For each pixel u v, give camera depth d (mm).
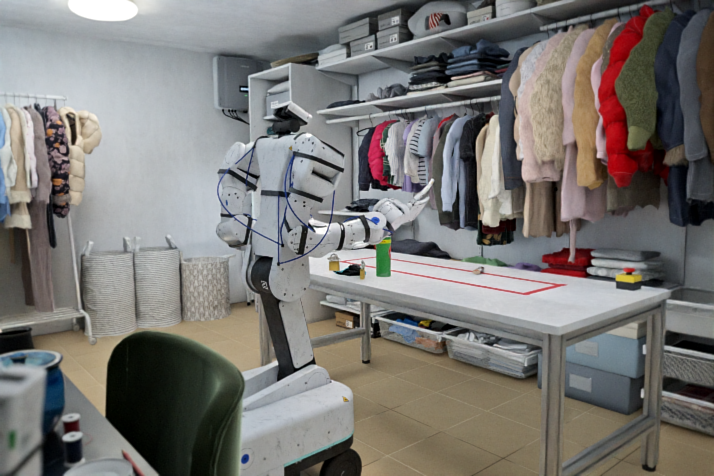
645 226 2870
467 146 3052
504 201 2900
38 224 3666
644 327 2617
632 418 2598
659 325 2054
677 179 2258
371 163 3650
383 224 1942
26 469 372
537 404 2789
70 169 3784
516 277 2386
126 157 4500
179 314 4562
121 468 787
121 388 1089
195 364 965
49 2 3409
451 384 3085
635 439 1990
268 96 4687
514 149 2811
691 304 2348
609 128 2295
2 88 3909
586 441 2383
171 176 4751
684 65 2122
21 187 3519
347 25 3905
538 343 1658
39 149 3558
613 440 1912
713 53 2063
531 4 2910
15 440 347
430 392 2974
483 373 3250
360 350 3475
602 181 2465
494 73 3280
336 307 4264
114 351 1090
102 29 4053
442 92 3319
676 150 2190
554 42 2626
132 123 4512
